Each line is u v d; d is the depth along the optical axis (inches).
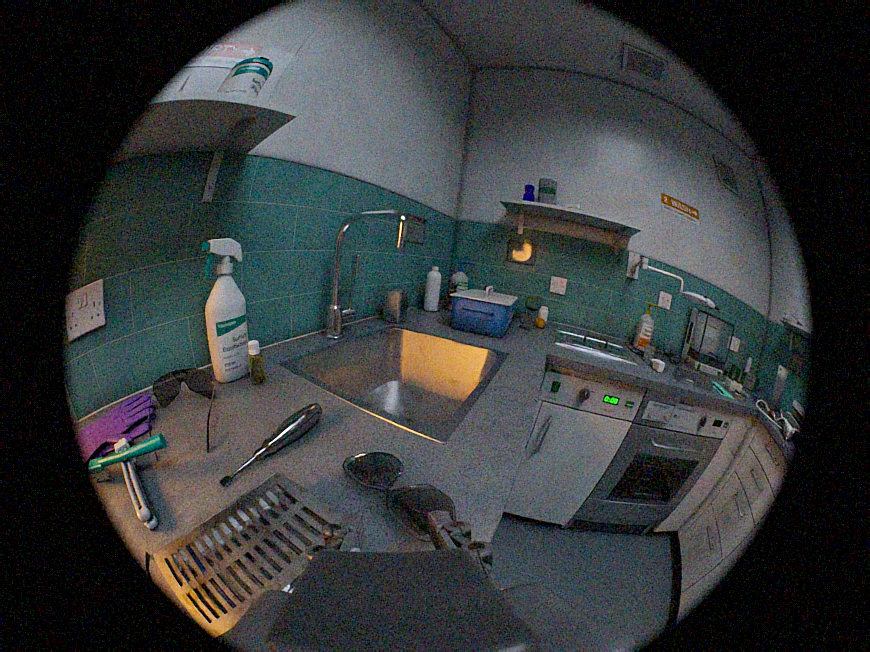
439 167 42.21
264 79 6.36
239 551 3.55
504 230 50.76
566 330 44.86
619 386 27.14
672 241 33.81
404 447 12.40
